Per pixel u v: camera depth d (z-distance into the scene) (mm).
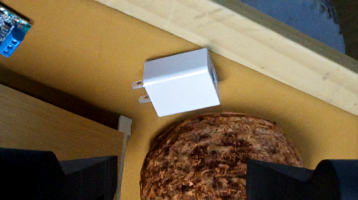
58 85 381
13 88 383
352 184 107
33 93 386
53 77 376
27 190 105
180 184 362
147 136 414
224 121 382
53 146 350
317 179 118
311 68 369
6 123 343
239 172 356
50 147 349
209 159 361
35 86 382
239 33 351
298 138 414
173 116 400
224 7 339
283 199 141
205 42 356
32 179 106
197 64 346
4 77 377
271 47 358
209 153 362
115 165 178
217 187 353
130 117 401
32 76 376
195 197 354
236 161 359
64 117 370
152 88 353
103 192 163
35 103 365
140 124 406
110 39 354
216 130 374
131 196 463
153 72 353
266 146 373
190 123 390
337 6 739
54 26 348
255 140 371
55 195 118
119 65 368
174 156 374
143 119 402
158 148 391
